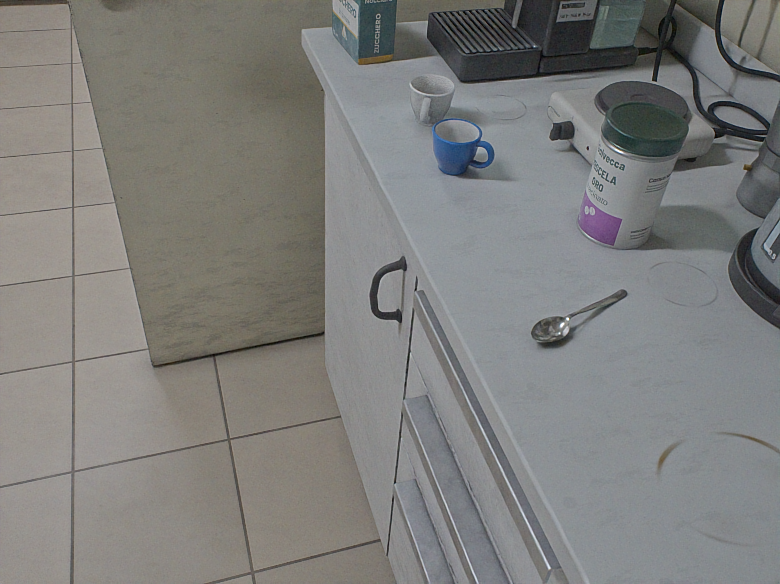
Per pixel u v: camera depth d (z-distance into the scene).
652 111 0.806
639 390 0.695
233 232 1.670
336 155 1.298
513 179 0.946
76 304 2.013
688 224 0.895
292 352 1.929
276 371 1.878
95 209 2.324
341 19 1.174
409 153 0.977
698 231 0.886
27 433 1.701
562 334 0.736
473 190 0.923
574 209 0.905
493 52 1.113
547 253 0.839
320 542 1.543
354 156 1.175
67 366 1.852
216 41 1.380
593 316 0.766
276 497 1.614
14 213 2.285
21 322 1.953
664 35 1.051
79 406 1.764
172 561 1.496
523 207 0.902
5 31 3.186
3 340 1.903
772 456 0.649
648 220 0.833
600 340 0.741
